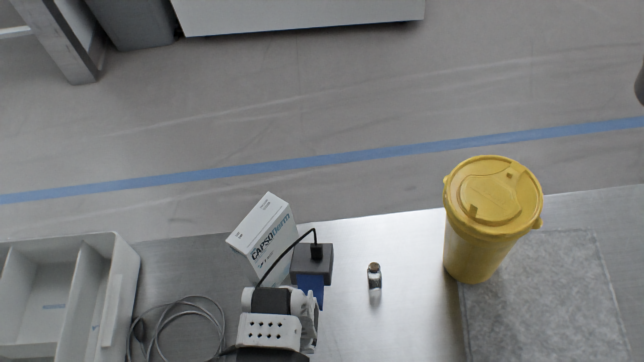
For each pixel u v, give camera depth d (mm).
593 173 1784
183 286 745
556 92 2001
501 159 580
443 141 1933
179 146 2070
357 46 2272
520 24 2232
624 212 729
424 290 700
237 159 1999
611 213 730
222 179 1954
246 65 2287
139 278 760
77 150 2123
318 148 1983
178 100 2215
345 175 1899
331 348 671
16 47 2555
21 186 2050
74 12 2225
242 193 1908
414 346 660
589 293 669
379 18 2231
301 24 2271
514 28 2223
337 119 2053
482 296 684
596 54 2087
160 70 2335
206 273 752
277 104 2135
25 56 2507
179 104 2201
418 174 1865
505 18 2264
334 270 731
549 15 2243
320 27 2371
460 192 559
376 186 1857
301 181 1907
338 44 2294
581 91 1990
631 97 1946
